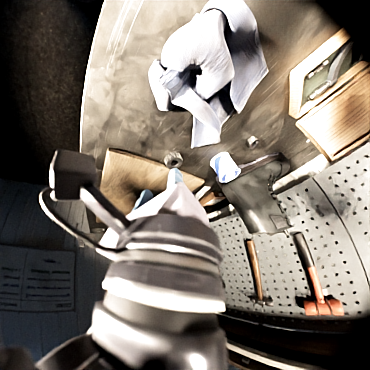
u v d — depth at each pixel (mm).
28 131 693
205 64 62
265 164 244
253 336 169
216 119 124
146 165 244
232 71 66
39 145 867
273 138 189
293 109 102
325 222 141
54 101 573
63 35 237
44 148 919
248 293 302
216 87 84
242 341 154
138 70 92
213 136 164
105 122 151
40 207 1138
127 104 131
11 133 628
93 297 939
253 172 259
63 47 295
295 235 214
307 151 202
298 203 232
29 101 489
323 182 157
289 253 225
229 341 185
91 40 310
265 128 166
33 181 1211
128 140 190
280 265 260
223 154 241
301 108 95
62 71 416
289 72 60
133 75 97
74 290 867
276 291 214
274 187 351
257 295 266
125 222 53
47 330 482
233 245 445
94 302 902
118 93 115
